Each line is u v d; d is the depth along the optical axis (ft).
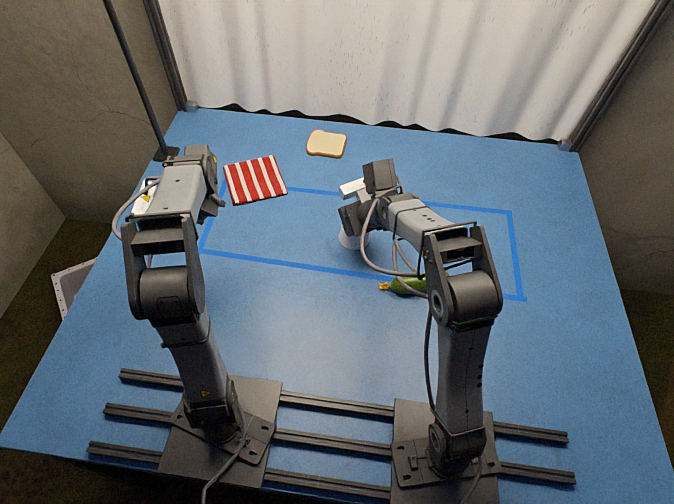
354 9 3.641
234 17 3.786
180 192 1.979
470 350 1.935
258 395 2.734
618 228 5.717
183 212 1.732
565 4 3.353
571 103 4.045
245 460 2.505
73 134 5.713
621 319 3.199
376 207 2.700
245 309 3.185
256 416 2.628
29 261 6.695
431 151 4.240
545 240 3.619
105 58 4.690
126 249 1.649
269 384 2.777
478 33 3.639
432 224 2.053
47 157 6.166
